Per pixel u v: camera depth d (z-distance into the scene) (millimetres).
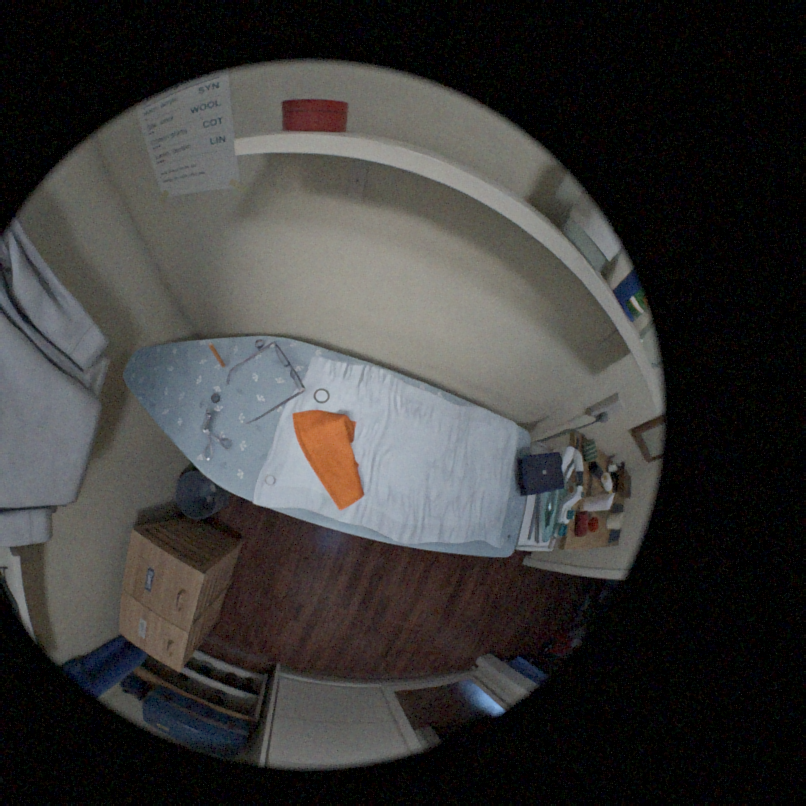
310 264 432
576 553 591
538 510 421
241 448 470
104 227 274
